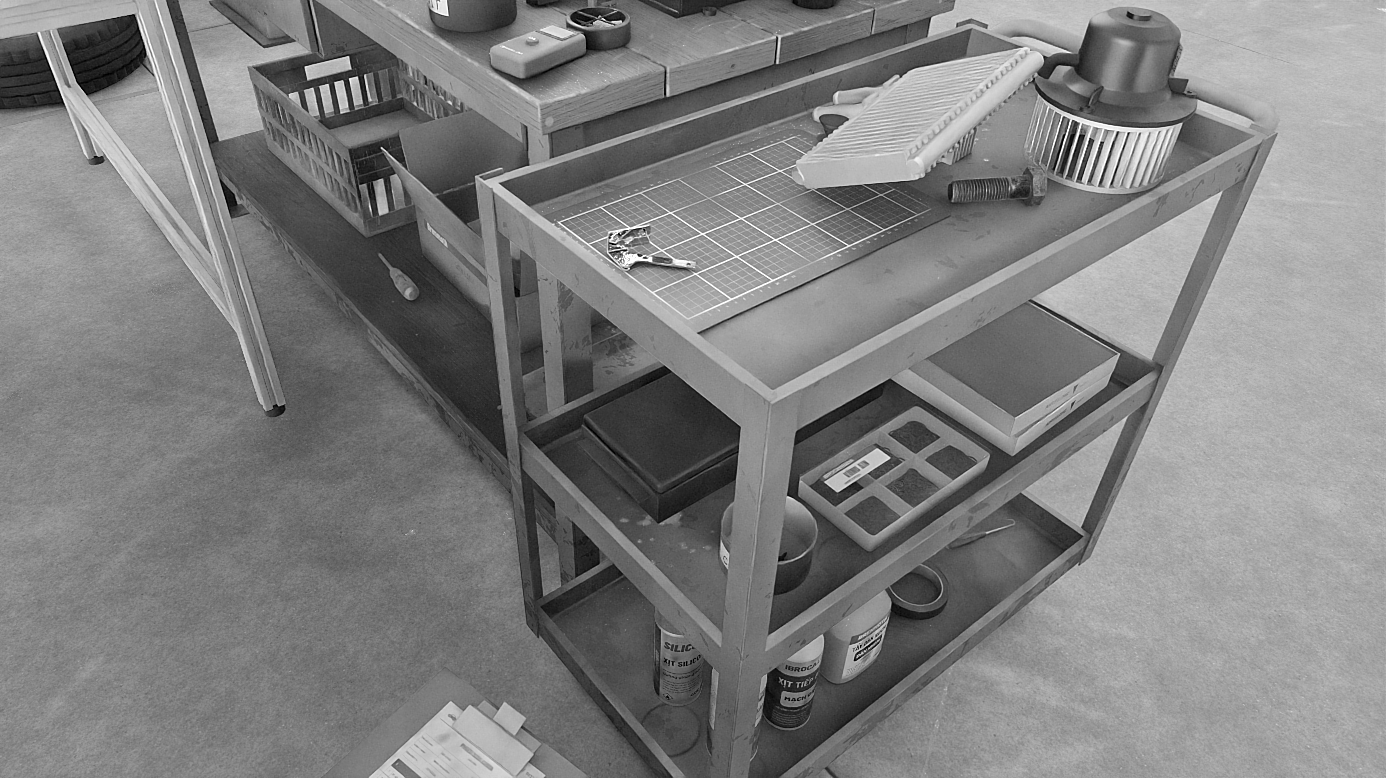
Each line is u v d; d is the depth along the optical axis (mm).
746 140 1134
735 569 860
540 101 1001
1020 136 1163
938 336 837
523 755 1100
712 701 1193
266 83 2169
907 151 904
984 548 1540
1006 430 1204
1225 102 1175
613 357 1784
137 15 1430
